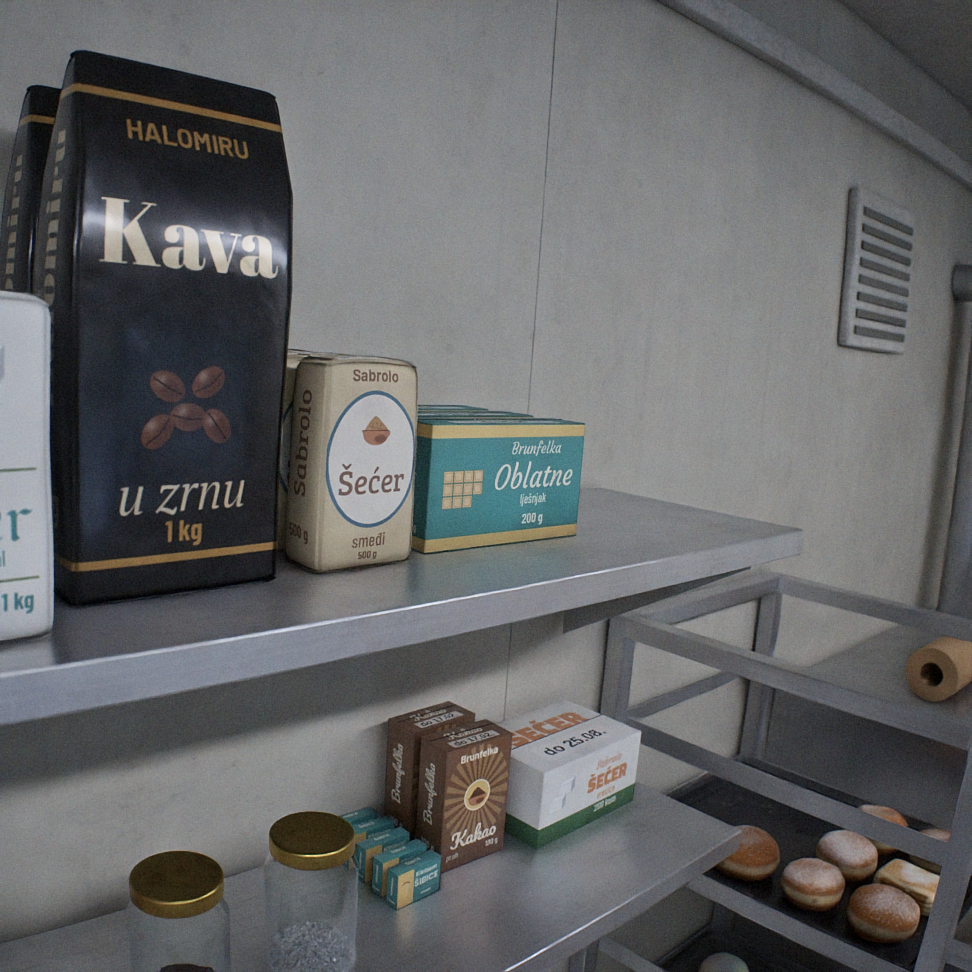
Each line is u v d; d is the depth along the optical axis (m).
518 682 0.997
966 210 1.802
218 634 0.441
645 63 1.008
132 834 0.696
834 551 1.524
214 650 0.432
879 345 1.500
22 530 0.390
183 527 0.491
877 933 0.894
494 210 0.879
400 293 0.814
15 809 0.625
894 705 0.826
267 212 0.506
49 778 0.642
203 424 0.490
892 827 0.848
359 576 0.573
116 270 0.444
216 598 0.500
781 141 1.235
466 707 0.945
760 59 1.174
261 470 0.523
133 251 0.449
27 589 0.394
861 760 1.320
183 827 0.728
